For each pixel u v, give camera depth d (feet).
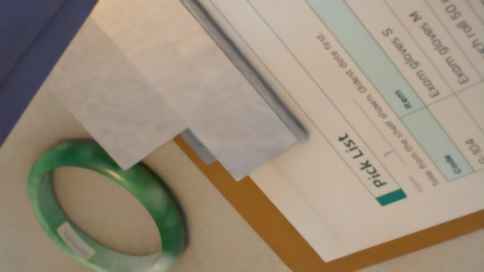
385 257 1.070
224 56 0.958
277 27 0.923
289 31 0.920
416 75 0.893
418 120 0.925
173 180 1.146
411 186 0.982
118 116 1.006
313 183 1.038
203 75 0.970
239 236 1.163
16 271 1.426
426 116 0.918
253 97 0.975
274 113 0.981
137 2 0.942
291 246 1.122
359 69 0.916
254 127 0.990
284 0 0.899
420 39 0.866
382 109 0.935
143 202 1.130
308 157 1.016
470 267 1.042
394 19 0.864
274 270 1.178
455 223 0.996
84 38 0.967
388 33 0.876
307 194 1.052
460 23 0.838
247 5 0.921
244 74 0.959
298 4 0.896
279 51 0.941
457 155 0.931
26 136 1.207
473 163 0.929
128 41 0.961
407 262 1.076
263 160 1.006
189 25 0.947
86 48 0.972
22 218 1.328
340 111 0.958
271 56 0.949
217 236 1.180
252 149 1.001
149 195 1.128
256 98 0.975
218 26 0.952
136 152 1.025
